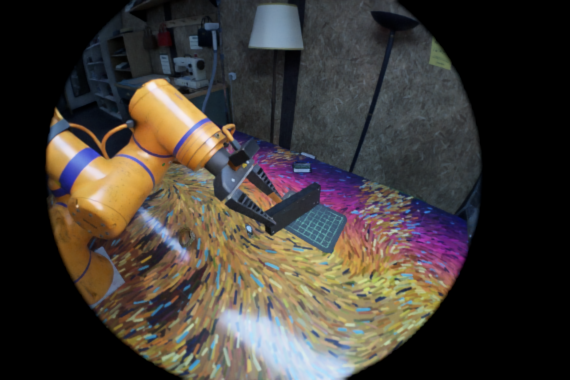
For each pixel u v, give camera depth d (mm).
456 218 796
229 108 2192
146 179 341
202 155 328
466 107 965
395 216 819
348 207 863
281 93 1725
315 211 838
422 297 534
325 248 696
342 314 519
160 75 2531
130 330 455
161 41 2117
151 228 749
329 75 1410
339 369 402
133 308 508
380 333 467
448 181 1255
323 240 723
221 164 352
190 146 322
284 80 1637
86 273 470
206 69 2094
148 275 597
